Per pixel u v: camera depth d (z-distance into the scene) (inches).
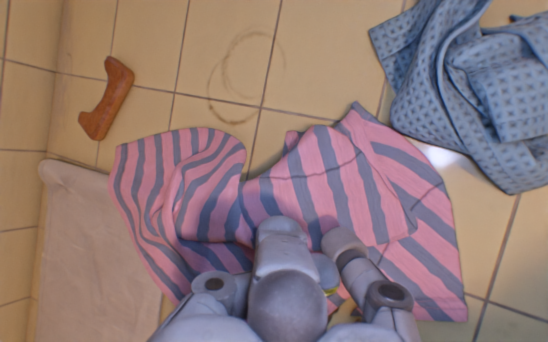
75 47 16.24
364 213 9.87
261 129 12.03
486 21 8.98
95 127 15.10
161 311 14.44
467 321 9.44
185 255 11.76
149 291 14.38
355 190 9.48
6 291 17.41
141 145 14.47
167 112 13.90
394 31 9.78
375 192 9.67
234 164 10.28
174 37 13.60
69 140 16.69
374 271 6.67
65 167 15.75
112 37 15.13
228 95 12.58
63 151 16.92
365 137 9.62
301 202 9.28
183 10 13.35
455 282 9.46
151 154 14.23
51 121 17.26
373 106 10.33
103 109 14.81
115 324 15.39
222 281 5.92
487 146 7.85
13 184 16.48
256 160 12.17
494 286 9.12
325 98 10.98
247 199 9.52
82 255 16.23
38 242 18.12
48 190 17.06
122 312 15.17
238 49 12.32
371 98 10.35
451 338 9.63
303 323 3.10
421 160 9.72
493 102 7.30
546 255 8.60
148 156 14.28
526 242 8.78
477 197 9.22
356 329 3.13
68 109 16.64
